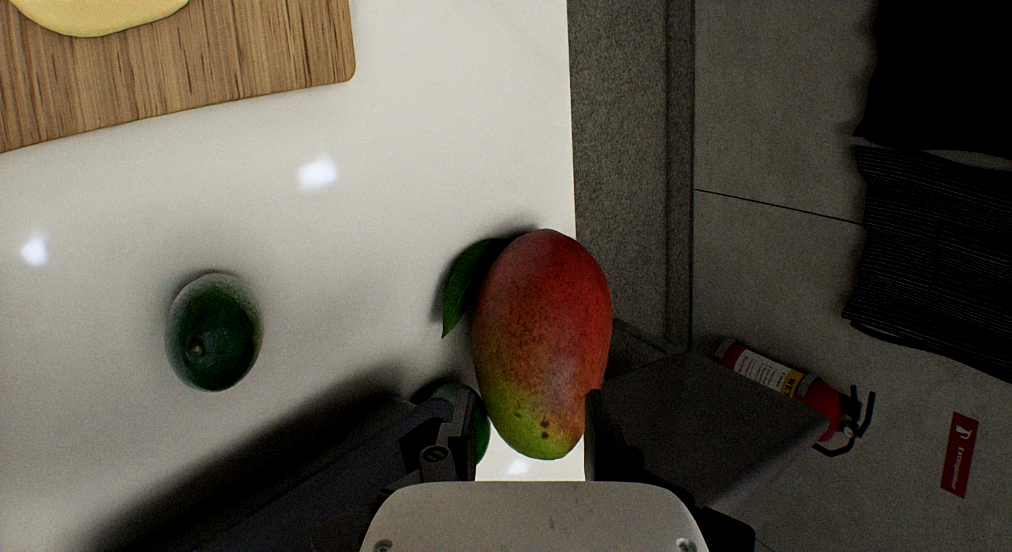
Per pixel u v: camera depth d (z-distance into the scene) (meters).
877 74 1.206
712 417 1.226
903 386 1.326
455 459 0.207
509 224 0.454
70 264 0.280
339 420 0.392
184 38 0.274
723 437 1.156
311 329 0.370
